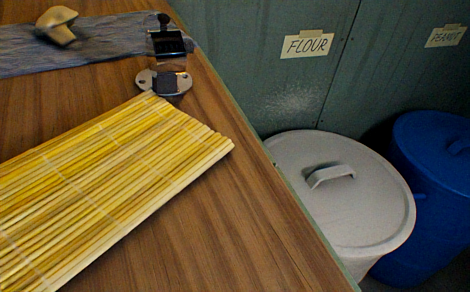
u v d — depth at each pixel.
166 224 0.246
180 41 0.340
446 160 0.907
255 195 0.276
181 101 0.359
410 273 1.108
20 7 0.477
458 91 1.166
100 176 0.261
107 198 0.246
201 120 0.339
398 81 1.010
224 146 0.299
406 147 0.935
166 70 0.344
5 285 0.193
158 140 0.296
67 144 0.278
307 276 0.229
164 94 0.358
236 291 0.216
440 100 1.162
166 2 0.557
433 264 1.059
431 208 0.911
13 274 0.199
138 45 0.430
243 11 0.682
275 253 0.239
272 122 0.928
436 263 1.056
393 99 1.060
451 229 0.925
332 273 0.233
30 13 0.467
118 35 0.446
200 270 0.223
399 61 0.953
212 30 0.685
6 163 0.257
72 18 0.411
